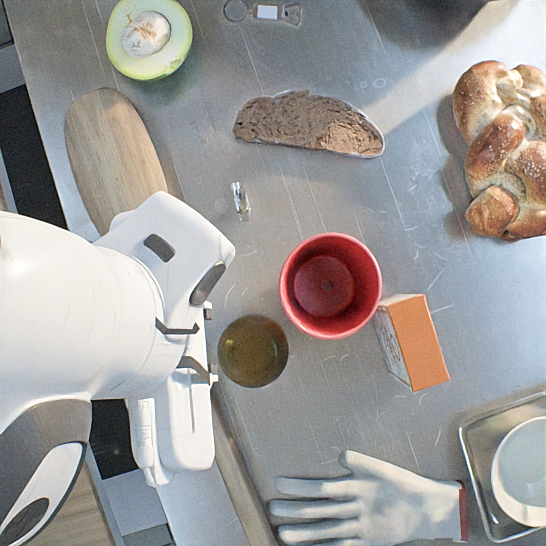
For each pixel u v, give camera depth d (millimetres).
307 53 728
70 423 280
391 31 729
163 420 401
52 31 731
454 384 710
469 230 718
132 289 323
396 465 706
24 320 232
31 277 236
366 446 708
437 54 727
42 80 729
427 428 708
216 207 721
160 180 695
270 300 716
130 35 659
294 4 727
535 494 686
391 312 584
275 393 711
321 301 707
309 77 727
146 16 659
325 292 707
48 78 729
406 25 729
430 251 717
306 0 731
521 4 730
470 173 679
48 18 732
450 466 706
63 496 299
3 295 223
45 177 1298
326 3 731
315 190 721
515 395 709
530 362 711
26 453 256
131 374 328
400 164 722
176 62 683
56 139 725
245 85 727
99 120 696
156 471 390
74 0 733
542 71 726
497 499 652
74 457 290
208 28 730
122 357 315
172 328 347
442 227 718
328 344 713
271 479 707
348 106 713
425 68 726
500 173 675
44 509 290
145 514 1365
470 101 676
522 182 671
